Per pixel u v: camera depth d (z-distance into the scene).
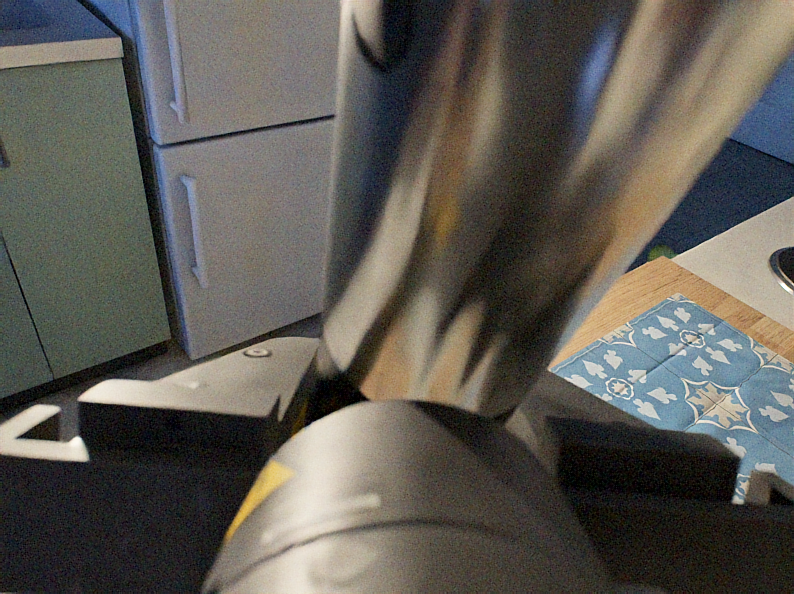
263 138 1.416
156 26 1.136
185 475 0.097
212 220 1.454
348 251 0.093
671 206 0.076
